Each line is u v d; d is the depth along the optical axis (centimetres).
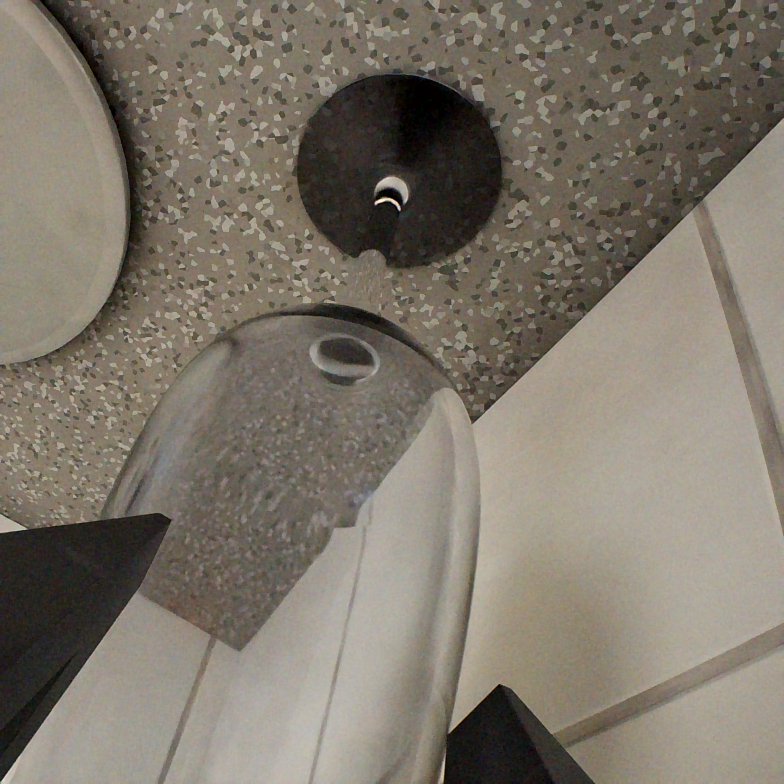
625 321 20.7
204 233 25.6
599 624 15.9
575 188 20.7
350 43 20.0
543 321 23.9
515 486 22.3
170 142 23.6
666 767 12.3
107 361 30.9
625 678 14.3
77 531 6.9
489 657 19.2
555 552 18.7
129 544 7.1
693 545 14.3
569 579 17.7
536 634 17.8
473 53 19.2
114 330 29.7
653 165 19.6
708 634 12.9
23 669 5.2
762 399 14.3
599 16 17.5
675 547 14.8
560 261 22.4
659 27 17.2
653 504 16.1
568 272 22.5
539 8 17.9
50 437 35.2
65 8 21.6
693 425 16.0
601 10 17.4
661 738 12.8
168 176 24.5
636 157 19.6
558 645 16.8
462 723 8.5
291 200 23.8
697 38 17.1
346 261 24.7
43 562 6.1
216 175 24.0
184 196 24.8
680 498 15.3
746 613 12.3
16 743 6.7
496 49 18.9
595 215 21.1
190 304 27.8
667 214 20.3
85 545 6.7
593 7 17.5
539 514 20.3
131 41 21.7
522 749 7.2
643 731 13.2
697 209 19.7
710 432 15.3
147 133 23.7
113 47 22.0
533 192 21.2
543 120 19.8
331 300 25.9
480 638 20.0
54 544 6.4
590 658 15.6
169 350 29.6
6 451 36.9
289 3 19.7
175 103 22.7
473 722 8.3
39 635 5.2
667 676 13.4
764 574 12.3
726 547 13.5
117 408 32.6
